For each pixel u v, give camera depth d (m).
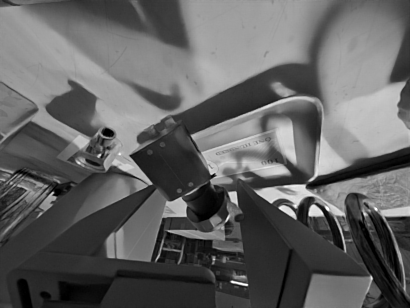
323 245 0.052
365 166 0.163
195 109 0.130
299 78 0.098
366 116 0.115
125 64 0.105
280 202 0.219
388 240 0.153
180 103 0.126
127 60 0.103
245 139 0.146
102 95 0.130
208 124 0.142
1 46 0.106
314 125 0.112
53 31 0.094
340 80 0.096
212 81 0.107
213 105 0.124
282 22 0.077
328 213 0.196
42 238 0.159
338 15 0.073
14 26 0.094
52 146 0.215
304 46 0.084
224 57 0.094
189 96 0.120
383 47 0.080
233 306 4.067
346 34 0.078
